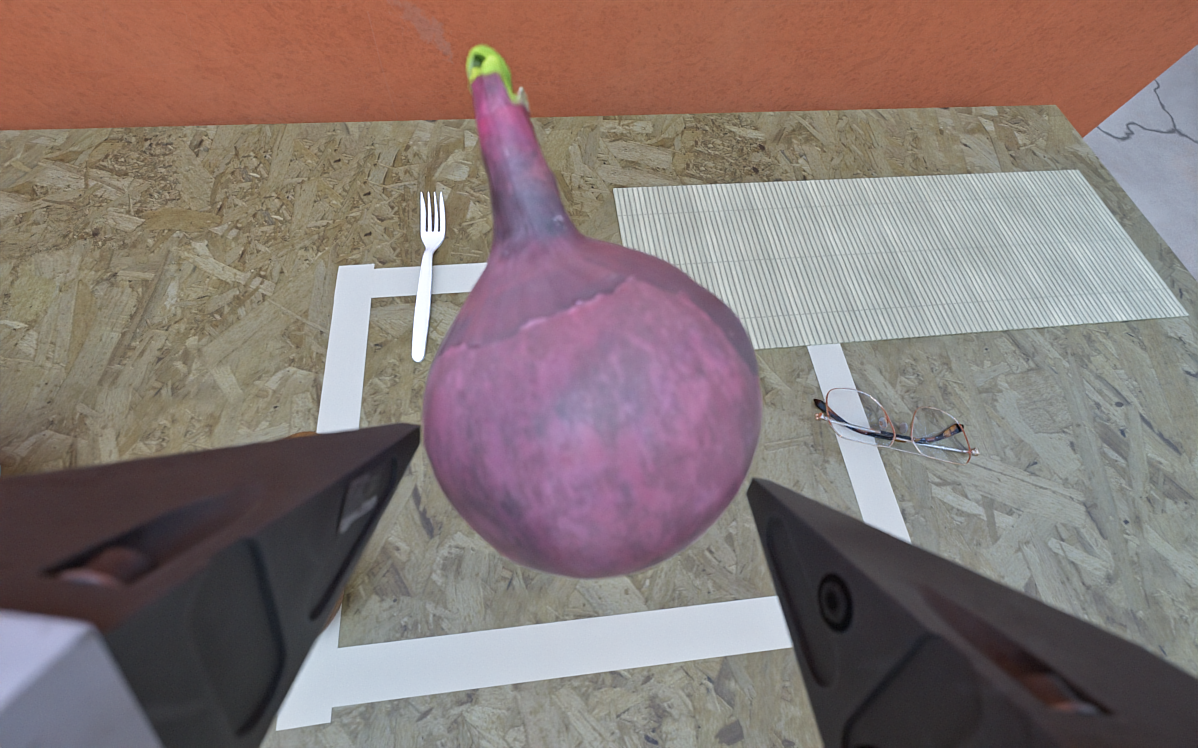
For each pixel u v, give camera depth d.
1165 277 0.475
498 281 0.078
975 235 0.481
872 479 0.366
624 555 0.069
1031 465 0.379
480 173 0.483
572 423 0.062
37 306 0.390
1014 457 0.381
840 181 0.504
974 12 0.530
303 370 0.379
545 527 0.066
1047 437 0.391
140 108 0.500
